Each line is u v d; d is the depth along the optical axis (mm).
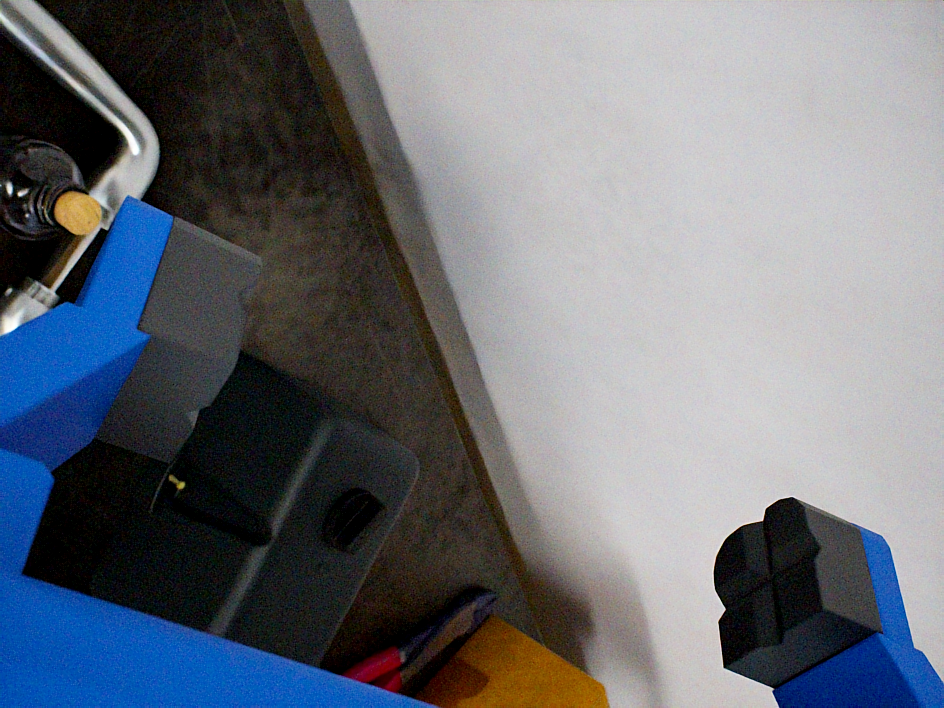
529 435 864
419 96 654
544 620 1134
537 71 568
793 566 138
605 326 686
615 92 539
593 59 534
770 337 585
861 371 555
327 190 648
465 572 883
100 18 513
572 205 625
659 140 541
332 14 658
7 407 87
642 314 650
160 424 110
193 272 107
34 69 498
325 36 679
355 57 672
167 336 101
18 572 80
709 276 585
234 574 568
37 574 587
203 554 581
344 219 666
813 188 495
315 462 573
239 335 106
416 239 774
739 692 923
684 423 700
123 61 529
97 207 430
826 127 467
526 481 928
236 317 107
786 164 496
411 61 636
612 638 1038
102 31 516
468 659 900
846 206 489
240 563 569
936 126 431
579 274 667
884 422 569
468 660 900
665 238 589
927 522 601
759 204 524
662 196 568
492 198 675
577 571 985
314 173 637
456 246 743
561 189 622
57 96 510
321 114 627
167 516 599
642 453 762
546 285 700
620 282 644
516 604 957
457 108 637
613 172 581
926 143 439
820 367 574
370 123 712
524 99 590
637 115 540
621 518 853
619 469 801
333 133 638
